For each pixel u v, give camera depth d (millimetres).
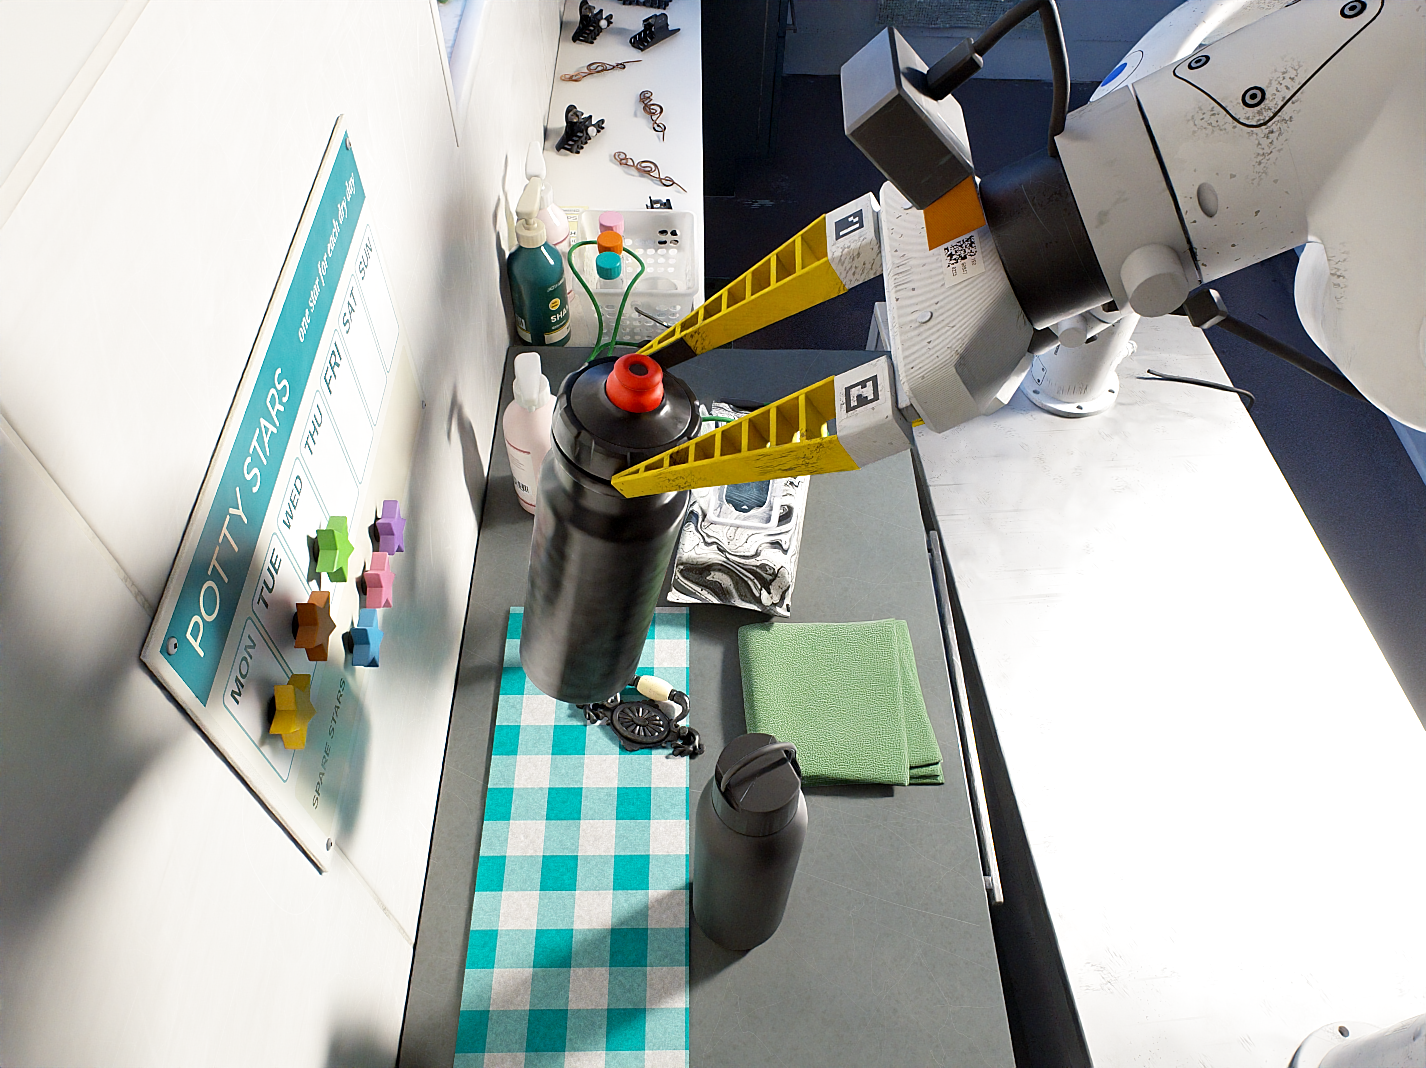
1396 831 940
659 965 751
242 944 462
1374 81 302
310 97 541
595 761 845
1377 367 323
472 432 960
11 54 229
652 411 445
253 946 474
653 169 1404
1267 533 1145
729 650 917
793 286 445
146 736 379
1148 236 337
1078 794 951
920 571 976
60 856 326
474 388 969
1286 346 382
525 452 921
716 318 461
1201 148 322
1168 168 327
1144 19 2902
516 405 909
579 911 772
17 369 304
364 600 623
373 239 638
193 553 406
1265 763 977
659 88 1528
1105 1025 832
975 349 355
